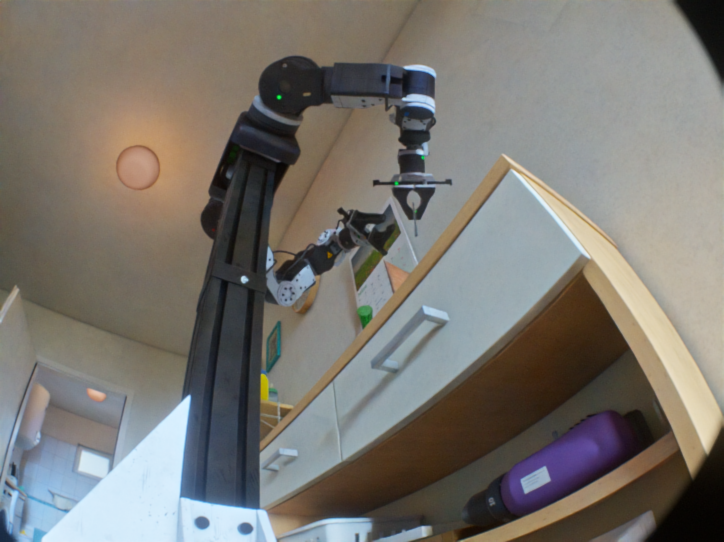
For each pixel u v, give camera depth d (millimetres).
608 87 548
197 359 300
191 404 266
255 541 198
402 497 704
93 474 3810
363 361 544
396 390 448
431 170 1114
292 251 2256
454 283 418
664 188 414
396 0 1660
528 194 347
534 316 314
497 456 546
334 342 1351
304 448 617
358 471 533
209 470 232
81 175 2113
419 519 599
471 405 413
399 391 442
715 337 282
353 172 1734
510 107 836
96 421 4377
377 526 557
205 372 295
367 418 482
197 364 297
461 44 1144
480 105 961
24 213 2213
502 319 334
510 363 359
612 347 384
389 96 567
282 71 573
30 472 3177
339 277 1499
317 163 2266
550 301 303
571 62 653
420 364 425
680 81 381
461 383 379
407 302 493
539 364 372
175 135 2049
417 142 744
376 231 934
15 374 1981
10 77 1563
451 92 1128
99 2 1443
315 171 2300
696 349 307
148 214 2371
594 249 311
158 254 2592
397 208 1242
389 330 510
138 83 1808
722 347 267
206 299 355
